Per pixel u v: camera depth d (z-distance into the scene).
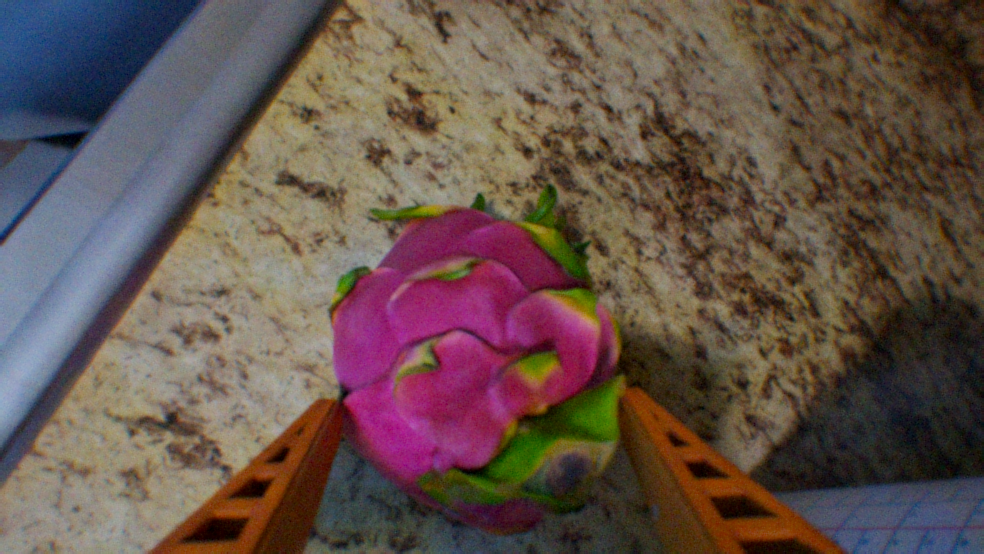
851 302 0.355
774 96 0.369
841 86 0.411
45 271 0.169
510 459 0.119
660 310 0.281
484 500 0.119
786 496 0.255
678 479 0.102
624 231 0.282
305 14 0.225
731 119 0.343
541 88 0.279
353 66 0.235
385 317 0.145
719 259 0.309
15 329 0.163
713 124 0.334
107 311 0.173
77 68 0.246
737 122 0.345
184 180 0.191
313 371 0.200
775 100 0.368
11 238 0.167
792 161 0.361
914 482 0.224
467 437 0.117
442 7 0.263
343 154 0.224
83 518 0.162
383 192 0.228
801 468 0.300
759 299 0.316
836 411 0.324
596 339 0.146
